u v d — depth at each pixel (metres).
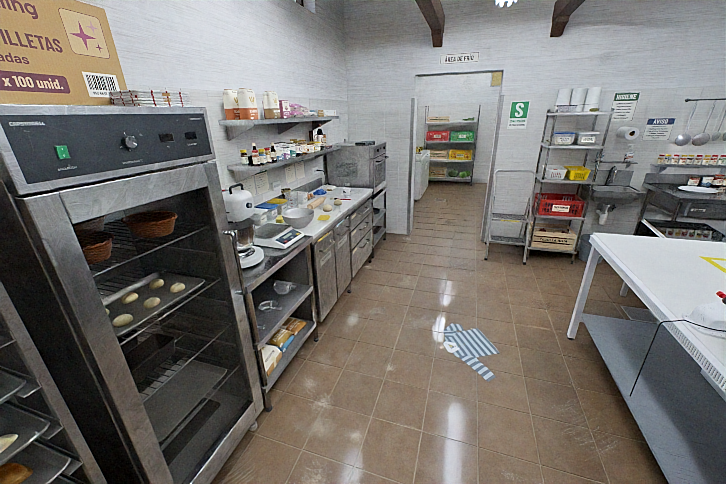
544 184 3.796
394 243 4.307
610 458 1.619
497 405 1.918
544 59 3.362
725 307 1.170
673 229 2.477
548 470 1.571
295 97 2.964
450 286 3.223
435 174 7.685
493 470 1.576
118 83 1.092
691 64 3.029
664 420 1.558
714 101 3.070
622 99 3.275
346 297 3.073
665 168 3.292
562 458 1.623
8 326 0.739
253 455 1.671
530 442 1.703
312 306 2.360
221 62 2.079
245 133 2.361
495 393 1.999
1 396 0.780
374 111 4.109
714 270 1.631
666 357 1.945
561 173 3.496
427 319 2.721
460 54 3.581
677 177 3.342
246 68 2.308
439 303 2.942
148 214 1.312
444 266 3.639
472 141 7.089
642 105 3.247
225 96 2.045
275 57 2.621
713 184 3.205
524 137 3.681
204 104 1.978
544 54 3.346
